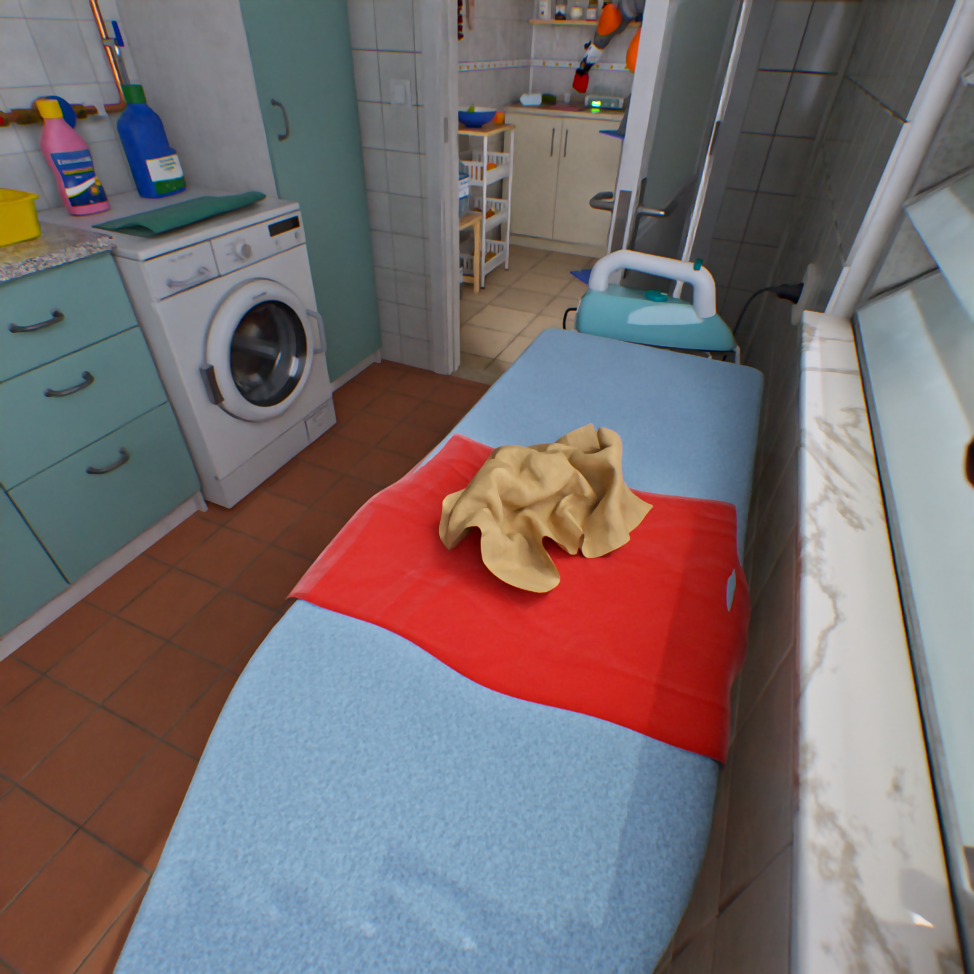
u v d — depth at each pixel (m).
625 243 1.113
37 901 1.040
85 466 1.436
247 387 2.060
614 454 0.572
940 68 0.568
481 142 3.673
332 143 2.020
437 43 1.881
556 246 4.227
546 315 3.275
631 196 1.060
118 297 1.394
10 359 1.216
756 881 0.365
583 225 4.015
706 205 1.830
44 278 1.233
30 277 1.207
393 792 0.382
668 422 0.760
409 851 0.355
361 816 0.370
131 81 1.807
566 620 0.497
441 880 0.343
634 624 0.496
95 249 1.285
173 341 1.497
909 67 0.662
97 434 1.442
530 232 4.198
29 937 0.999
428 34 1.873
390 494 0.624
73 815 1.153
